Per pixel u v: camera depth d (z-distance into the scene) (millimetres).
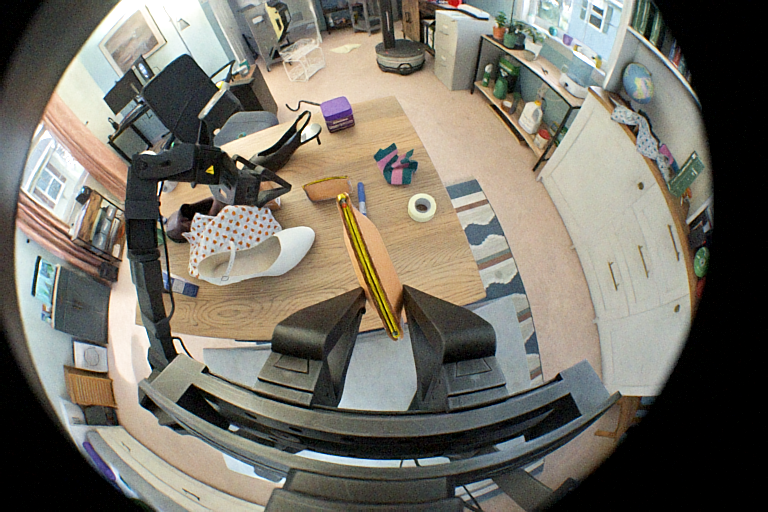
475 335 53
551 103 1086
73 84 943
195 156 225
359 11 3244
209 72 2101
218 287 415
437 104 1681
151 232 180
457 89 1738
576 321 642
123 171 2015
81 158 1252
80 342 673
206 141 233
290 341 62
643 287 256
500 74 1397
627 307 333
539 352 653
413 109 1692
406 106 1727
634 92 263
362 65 2284
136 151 2363
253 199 262
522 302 822
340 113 535
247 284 408
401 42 1981
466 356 50
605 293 525
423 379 71
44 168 721
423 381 71
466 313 69
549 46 844
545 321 727
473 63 1489
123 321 1147
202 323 374
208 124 218
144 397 120
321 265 403
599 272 596
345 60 2448
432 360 78
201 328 368
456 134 1469
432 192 436
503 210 1106
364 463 275
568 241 886
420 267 365
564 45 684
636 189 342
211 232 385
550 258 883
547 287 813
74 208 1175
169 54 1682
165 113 890
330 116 536
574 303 700
